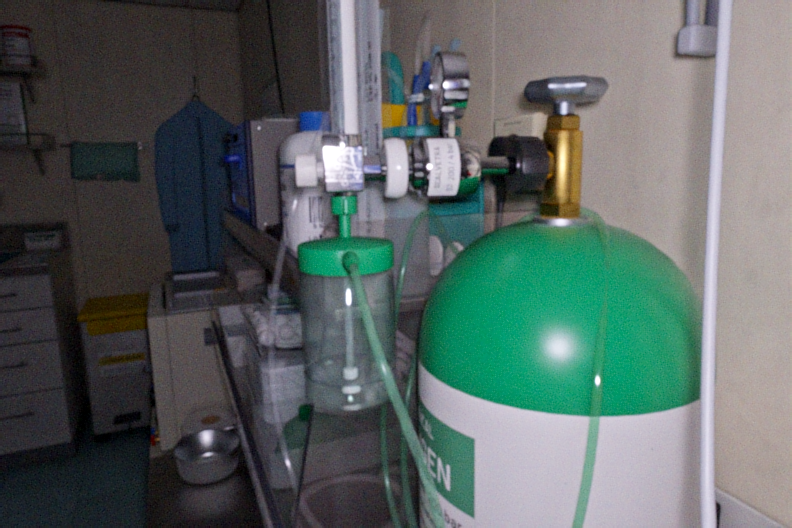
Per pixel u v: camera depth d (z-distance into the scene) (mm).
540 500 353
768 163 415
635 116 527
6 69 2305
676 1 476
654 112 507
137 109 2697
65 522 1937
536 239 388
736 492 464
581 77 382
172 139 2703
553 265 364
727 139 444
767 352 429
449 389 385
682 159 484
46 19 2496
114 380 2459
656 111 505
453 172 386
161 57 2704
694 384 352
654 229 518
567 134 403
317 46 1518
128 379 2482
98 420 2458
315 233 693
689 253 486
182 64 2746
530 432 348
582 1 579
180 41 2727
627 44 529
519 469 355
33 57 2339
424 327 428
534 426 346
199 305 1463
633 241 390
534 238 390
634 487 345
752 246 432
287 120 1117
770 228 418
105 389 2450
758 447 442
